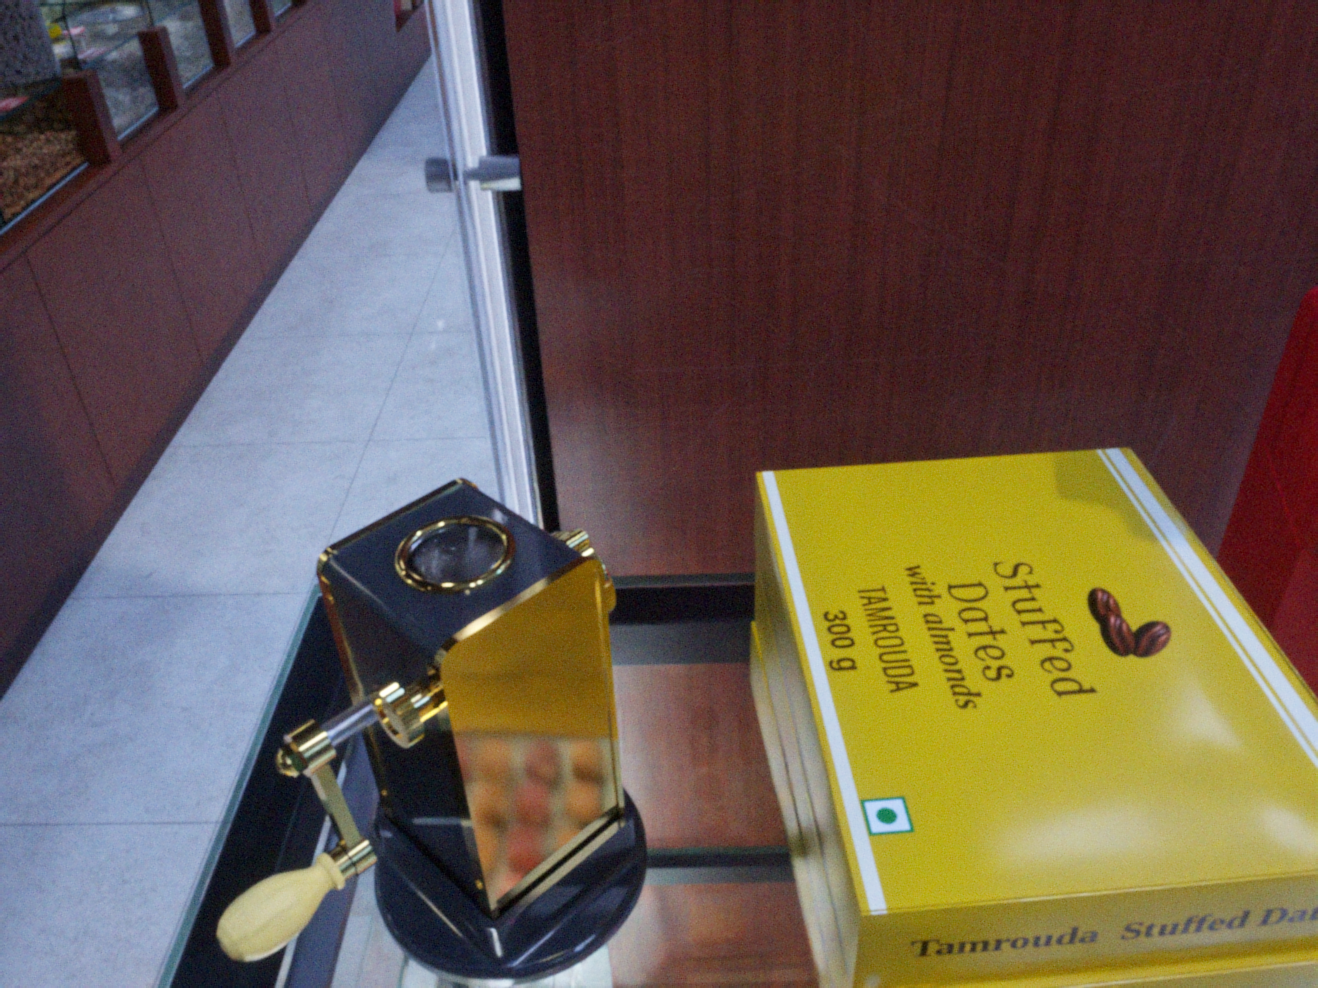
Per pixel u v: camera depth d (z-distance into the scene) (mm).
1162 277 627
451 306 3514
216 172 3187
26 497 2218
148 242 2765
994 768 331
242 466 2800
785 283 630
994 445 693
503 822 375
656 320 643
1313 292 454
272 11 3661
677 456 698
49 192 2432
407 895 428
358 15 4671
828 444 693
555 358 658
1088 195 599
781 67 561
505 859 385
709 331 647
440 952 408
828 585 402
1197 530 732
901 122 577
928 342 651
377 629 347
